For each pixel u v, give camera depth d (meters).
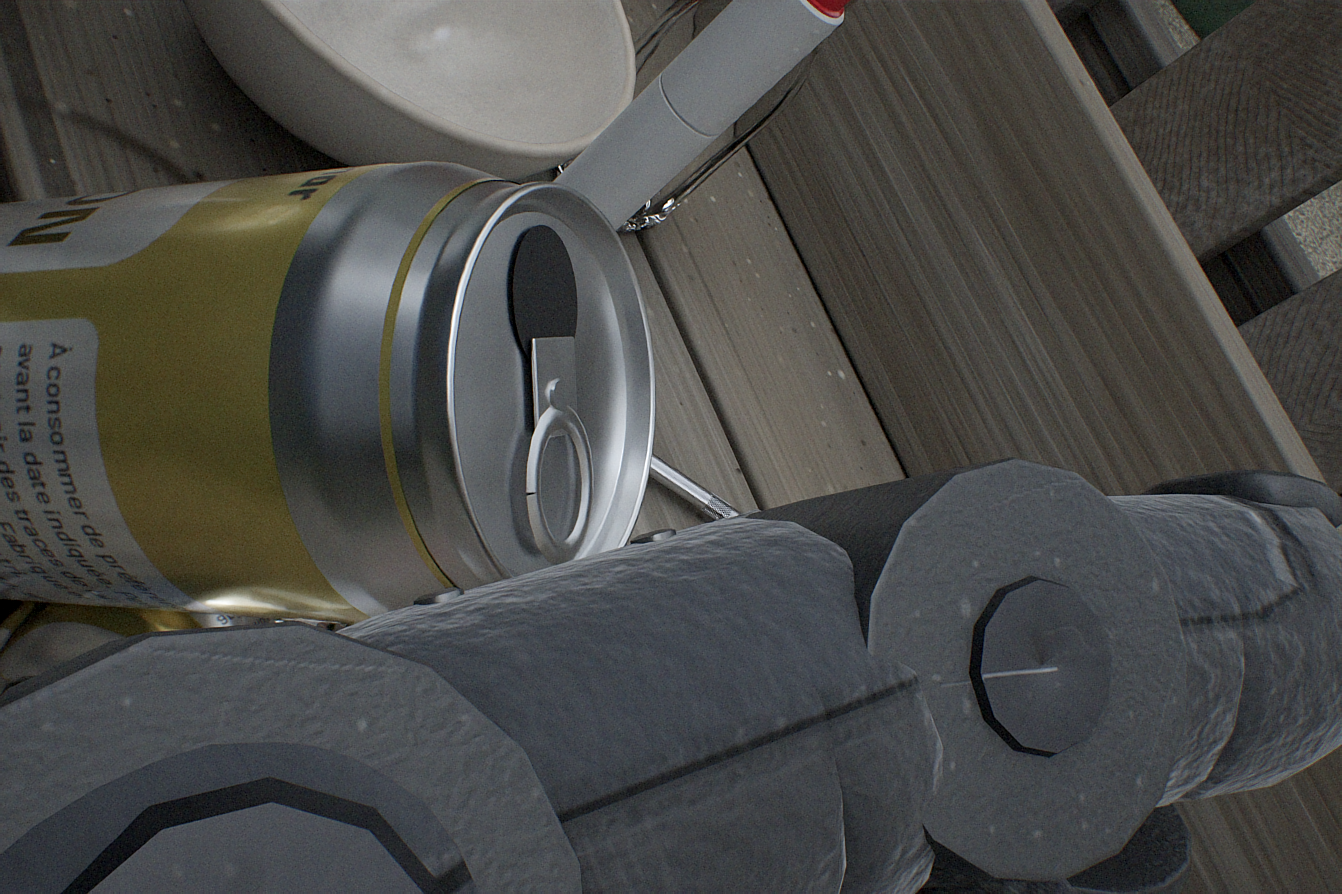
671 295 0.421
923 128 0.445
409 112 0.276
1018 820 0.054
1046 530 0.057
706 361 0.414
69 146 0.290
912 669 0.053
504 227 0.147
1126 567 0.059
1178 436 0.394
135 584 0.159
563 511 0.159
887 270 0.458
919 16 0.443
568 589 0.052
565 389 0.156
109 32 0.313
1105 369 0.408
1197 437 0.390
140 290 0.146
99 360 0.146
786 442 0.422
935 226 0.444
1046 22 0.417
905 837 0.052
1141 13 0.535
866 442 0.455
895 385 0.459
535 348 0.150
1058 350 0.418
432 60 0.365
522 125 0.352
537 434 0.150
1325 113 0.463
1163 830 0.078
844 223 0.469
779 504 0.403
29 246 0.159
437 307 0.133
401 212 0.141
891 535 0.054
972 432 0.440
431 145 0.287
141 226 0.154
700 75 0.224
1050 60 0.413
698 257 0.440
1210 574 0.064
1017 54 0.420
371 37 0.360
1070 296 0.414
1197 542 0.065
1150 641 0.059
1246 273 0.504
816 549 0.055
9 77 0.288
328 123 0.286
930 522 0.054
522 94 0.360
